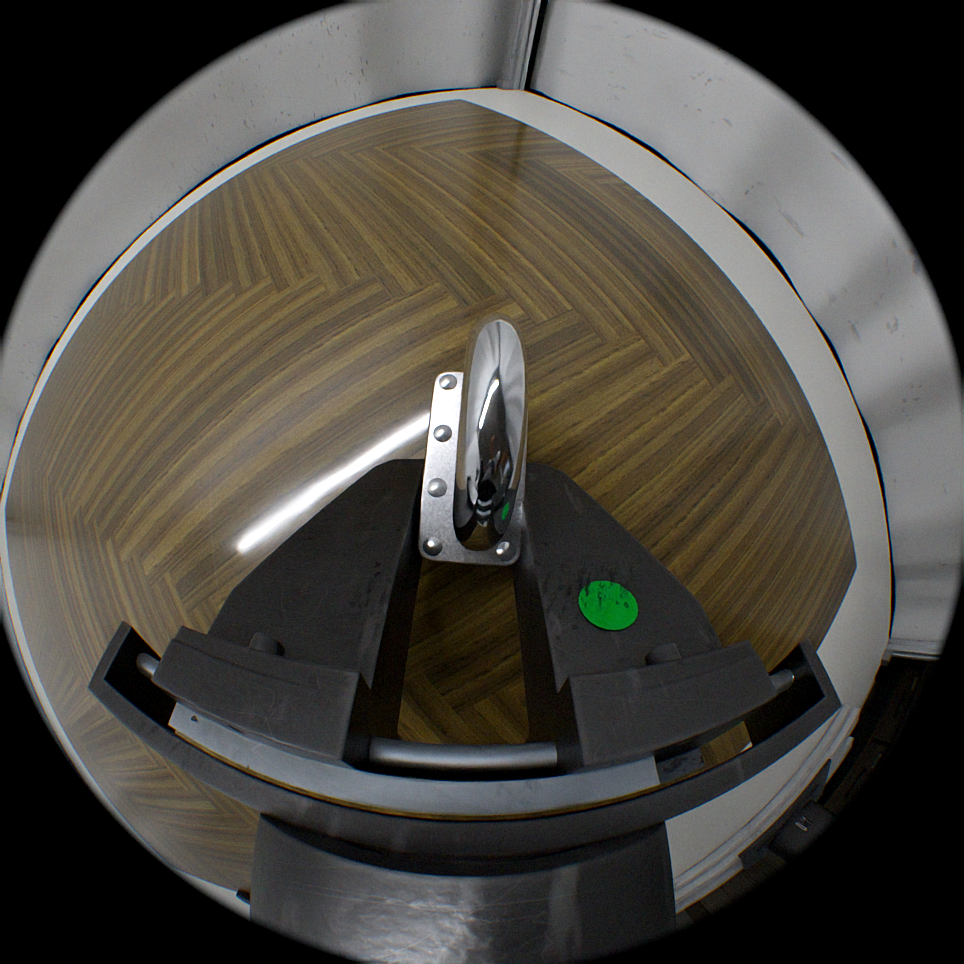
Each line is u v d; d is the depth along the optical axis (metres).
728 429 0.136
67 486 0.102
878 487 0.152
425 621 0.114
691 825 0.097
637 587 0.057
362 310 0.132
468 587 0.117
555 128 0.187
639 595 0.055
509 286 0.139
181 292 0.131
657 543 0.124
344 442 0.123
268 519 0.116
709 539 0.126
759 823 0.079
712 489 0.130
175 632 0.102
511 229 0.146
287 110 0.145
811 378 0.155
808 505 0.135
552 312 0.138
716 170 0.154
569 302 0.140
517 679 0.113
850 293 0.112
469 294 0.137
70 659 0.075
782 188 0.110
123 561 0.104
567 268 0.144
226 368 0.124
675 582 0.058
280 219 0.143
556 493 0.086
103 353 0.121
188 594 0.107
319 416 0.124
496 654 0.114
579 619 0.051
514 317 0.136
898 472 0.128
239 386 0.124
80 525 0.101
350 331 0.130
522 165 0.162
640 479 0.128
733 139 0.104
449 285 0.137
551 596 0.056
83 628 0.087
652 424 0.132
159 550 0.108
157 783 0.070
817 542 0.132
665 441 0.132
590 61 0.119
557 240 0.147
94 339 0.122
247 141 0.156
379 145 0.162
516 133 0.175
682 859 0.086
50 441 0.103
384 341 0.130
